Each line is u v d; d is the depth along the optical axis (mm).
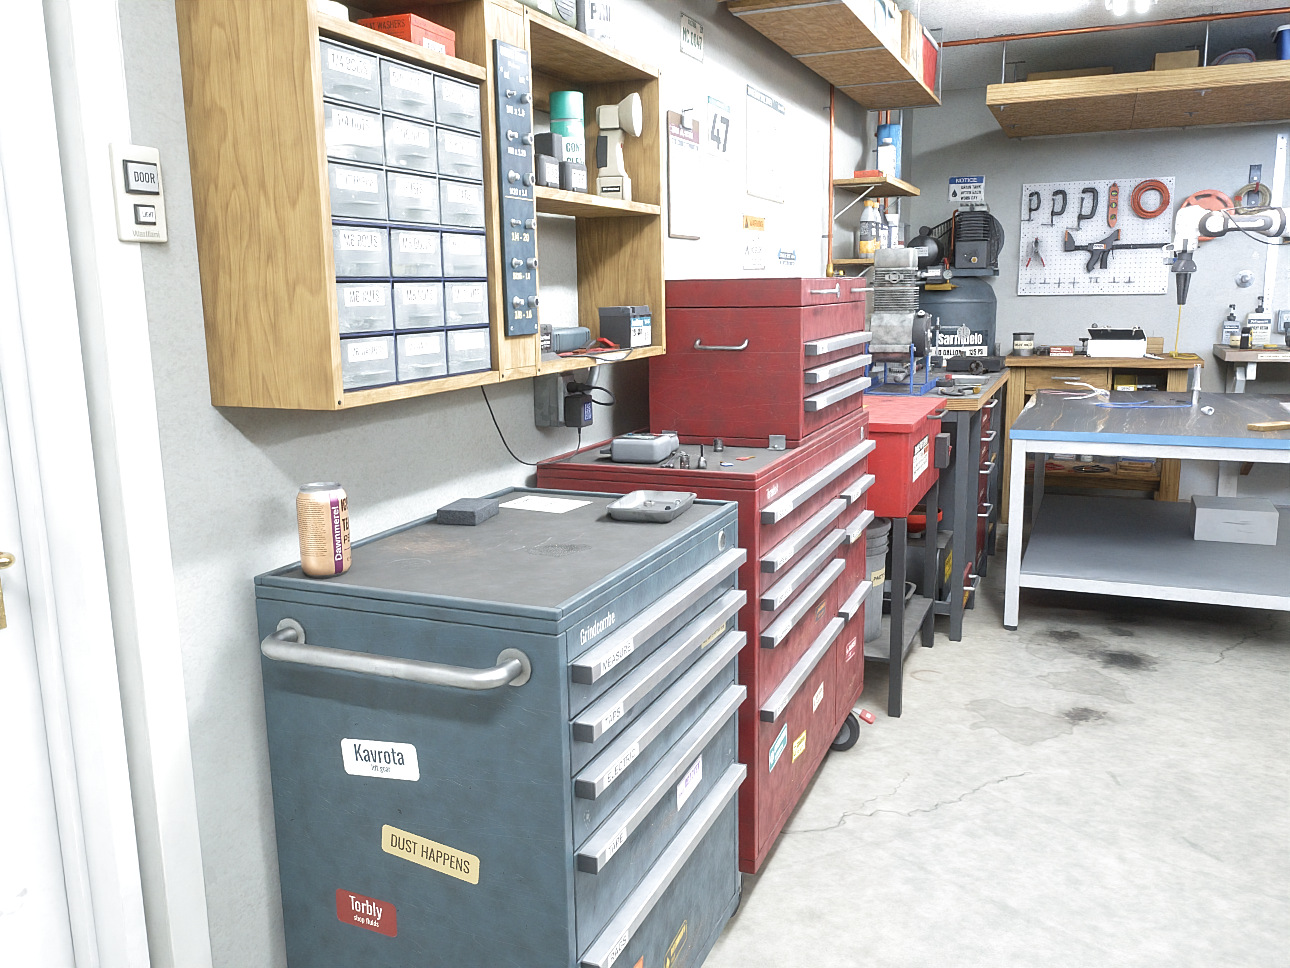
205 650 1383
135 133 1240
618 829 1383
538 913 1323
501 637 1273
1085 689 3404
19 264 1164
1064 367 5482
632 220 2228
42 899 1276
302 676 1409
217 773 1414
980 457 4286
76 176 1187
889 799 2702
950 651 3774
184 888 1363
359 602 1350
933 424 3514
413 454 1783
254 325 1318
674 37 2733
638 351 2136
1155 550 4199
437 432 1844
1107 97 4542
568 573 1427
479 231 1590
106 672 1246
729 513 1812
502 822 1321
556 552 1542
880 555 3285
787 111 3720
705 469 2041
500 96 1587
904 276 3820
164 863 1331
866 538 3247
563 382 2133
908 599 3586
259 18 1237
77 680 1246
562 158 1934
